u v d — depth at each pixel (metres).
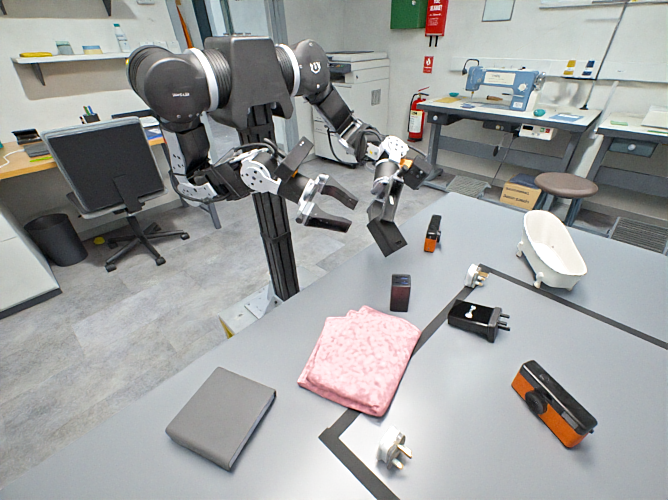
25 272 1.627
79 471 0.444
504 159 2.545
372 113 3.214
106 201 1.682
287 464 0.447
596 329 0.637
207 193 0.639
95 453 0.463
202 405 0.487
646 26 1.909
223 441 0.443
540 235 0.843
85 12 1.864
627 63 2.001
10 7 1.654
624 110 2.144
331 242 2.221
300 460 0.451
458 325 0.637
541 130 2.025
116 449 0.467
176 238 2.301
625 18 1.951
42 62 1.813
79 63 1.928
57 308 1.725
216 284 1.868
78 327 1.609
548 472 0.433
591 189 1.727
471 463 0.444
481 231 0.954
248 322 1.001
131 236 2.121
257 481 0.431
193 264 2.036
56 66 1.861
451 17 2.589
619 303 0.696
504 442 0.466
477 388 0.537
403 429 0.483
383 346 0.573
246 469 0.443
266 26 2.825
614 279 0.762
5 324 1.635
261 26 2.863
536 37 2.281
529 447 0.460
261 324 0.663
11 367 1.420
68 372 1.394
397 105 3.295
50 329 1.602
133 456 0.459
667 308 0.681
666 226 2.270
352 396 0.494
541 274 0.714
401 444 0.440
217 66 0.545
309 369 0.564
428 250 0.864
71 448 0.469
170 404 0.523
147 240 2.088
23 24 1.708
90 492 0.423
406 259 0.843
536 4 2.200
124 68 2.097
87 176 1.569
